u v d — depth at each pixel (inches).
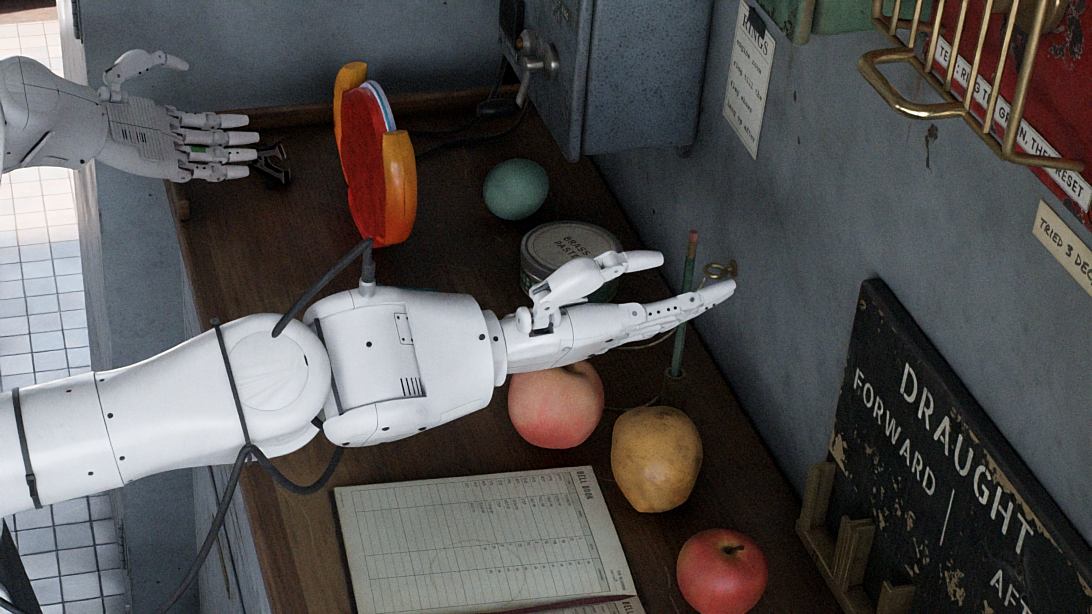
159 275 87.43
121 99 71.10
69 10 89.39
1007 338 46.52
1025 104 38.11
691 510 59.53
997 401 47.36
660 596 56.34
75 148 68.34
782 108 58.19
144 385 48.92
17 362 123.77
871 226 53.14
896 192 51.40
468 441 62.09
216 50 81.38
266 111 77.89
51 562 108.39
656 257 49.99
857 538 53.38
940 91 37.57
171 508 95.77
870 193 52.95
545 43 65.60
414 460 61.25
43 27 162.68
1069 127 36.65
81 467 48.67
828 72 54.70
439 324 50.32
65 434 48.44
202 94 82.47
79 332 126.62
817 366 57.89
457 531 57.91
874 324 52.24
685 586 54.79
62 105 67.00
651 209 71.12
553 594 55.99
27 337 126.04
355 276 69.79
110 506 112.43
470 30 83.63
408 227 68.30
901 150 50.83
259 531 58.35
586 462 61.34
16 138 66.64
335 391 49.31
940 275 49.51
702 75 64.02
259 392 48.63
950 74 37.22
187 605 99.91
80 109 67.67
